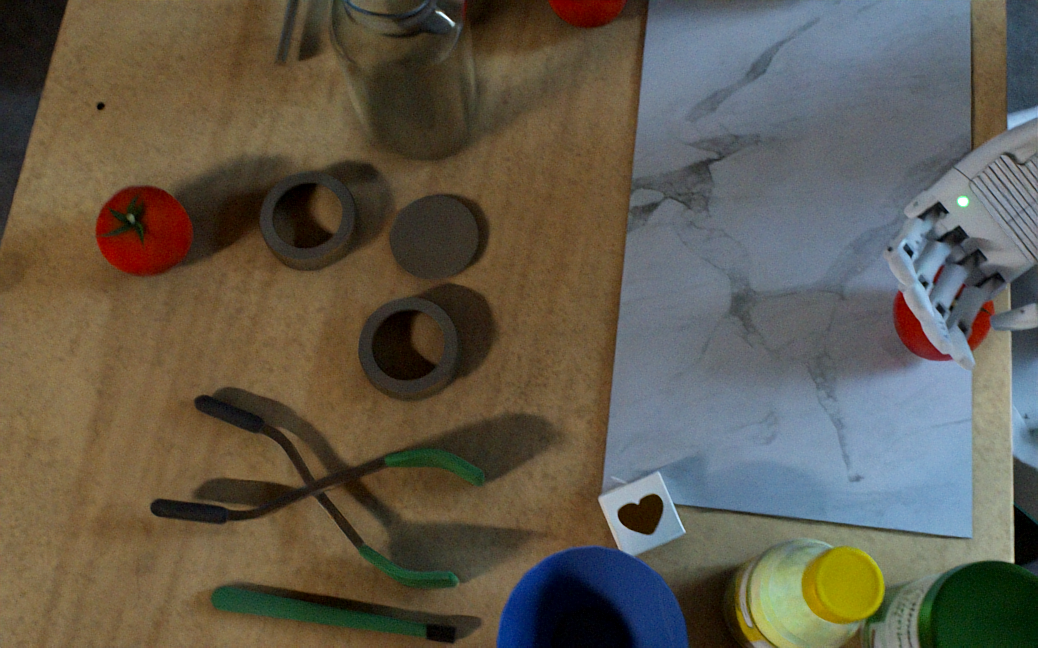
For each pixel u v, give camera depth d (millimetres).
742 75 852
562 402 780
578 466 766
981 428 768
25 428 782
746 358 784
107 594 747
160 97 859
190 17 880
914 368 780
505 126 845
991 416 771
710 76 852
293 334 799
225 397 786
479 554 750
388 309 785
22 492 769
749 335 789
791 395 776
